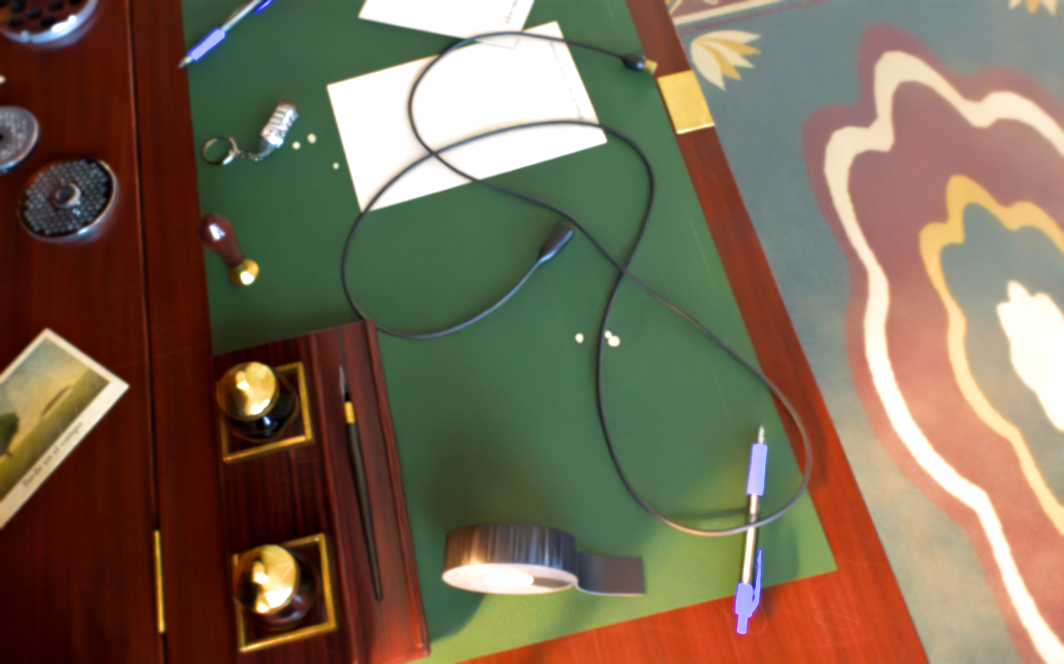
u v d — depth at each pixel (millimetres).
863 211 1648
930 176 1669
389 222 813
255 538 681
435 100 866
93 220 827
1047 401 1478
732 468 697
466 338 759
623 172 817
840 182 1677
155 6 944
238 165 851
